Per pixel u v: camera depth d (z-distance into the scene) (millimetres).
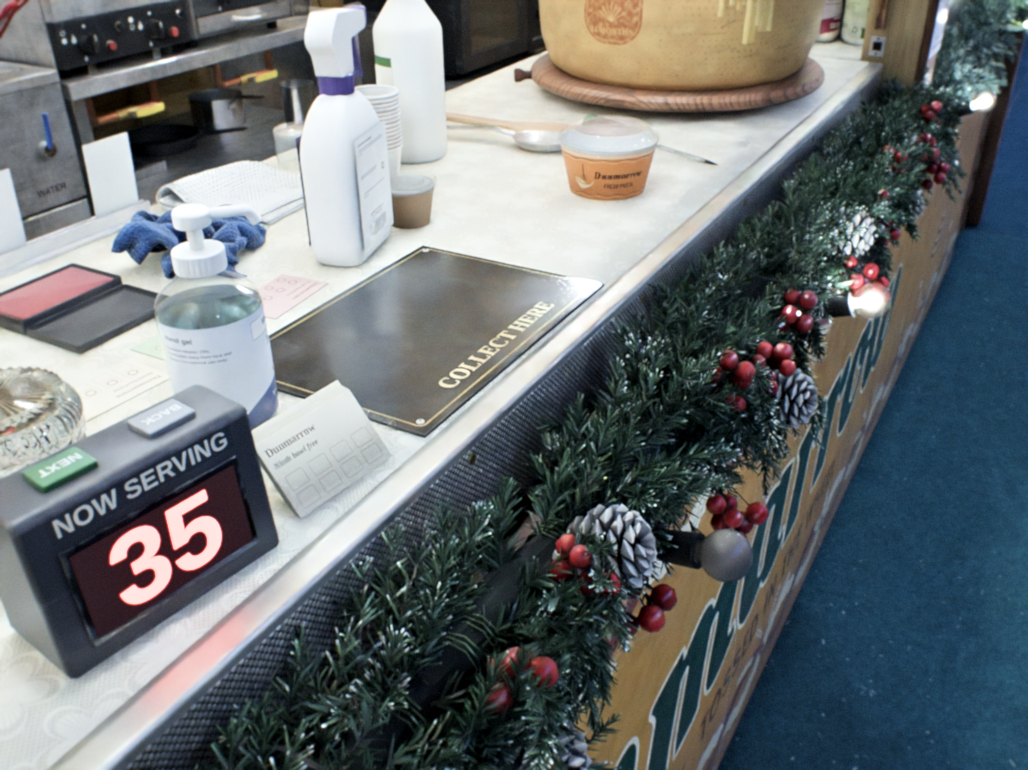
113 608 496
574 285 902
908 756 1624
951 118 1601
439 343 805
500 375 762
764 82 1426
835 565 2047
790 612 1928
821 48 1852
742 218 1161
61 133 2260
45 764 449
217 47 2607
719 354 873
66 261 984
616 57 1386
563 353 795
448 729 531
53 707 478
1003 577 2005
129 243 921
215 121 3197
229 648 511
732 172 1198
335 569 574
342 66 883
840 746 1645
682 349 814
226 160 2917
